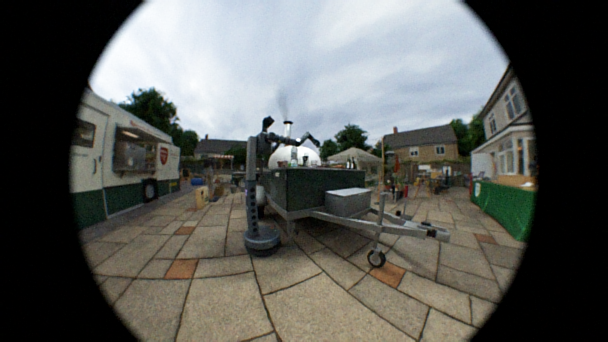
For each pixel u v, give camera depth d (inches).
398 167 297.18
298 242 56.35
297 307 20.81
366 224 38.21
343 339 11.16
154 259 20.49
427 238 41.25
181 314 9.80
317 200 57.17
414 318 10.49
